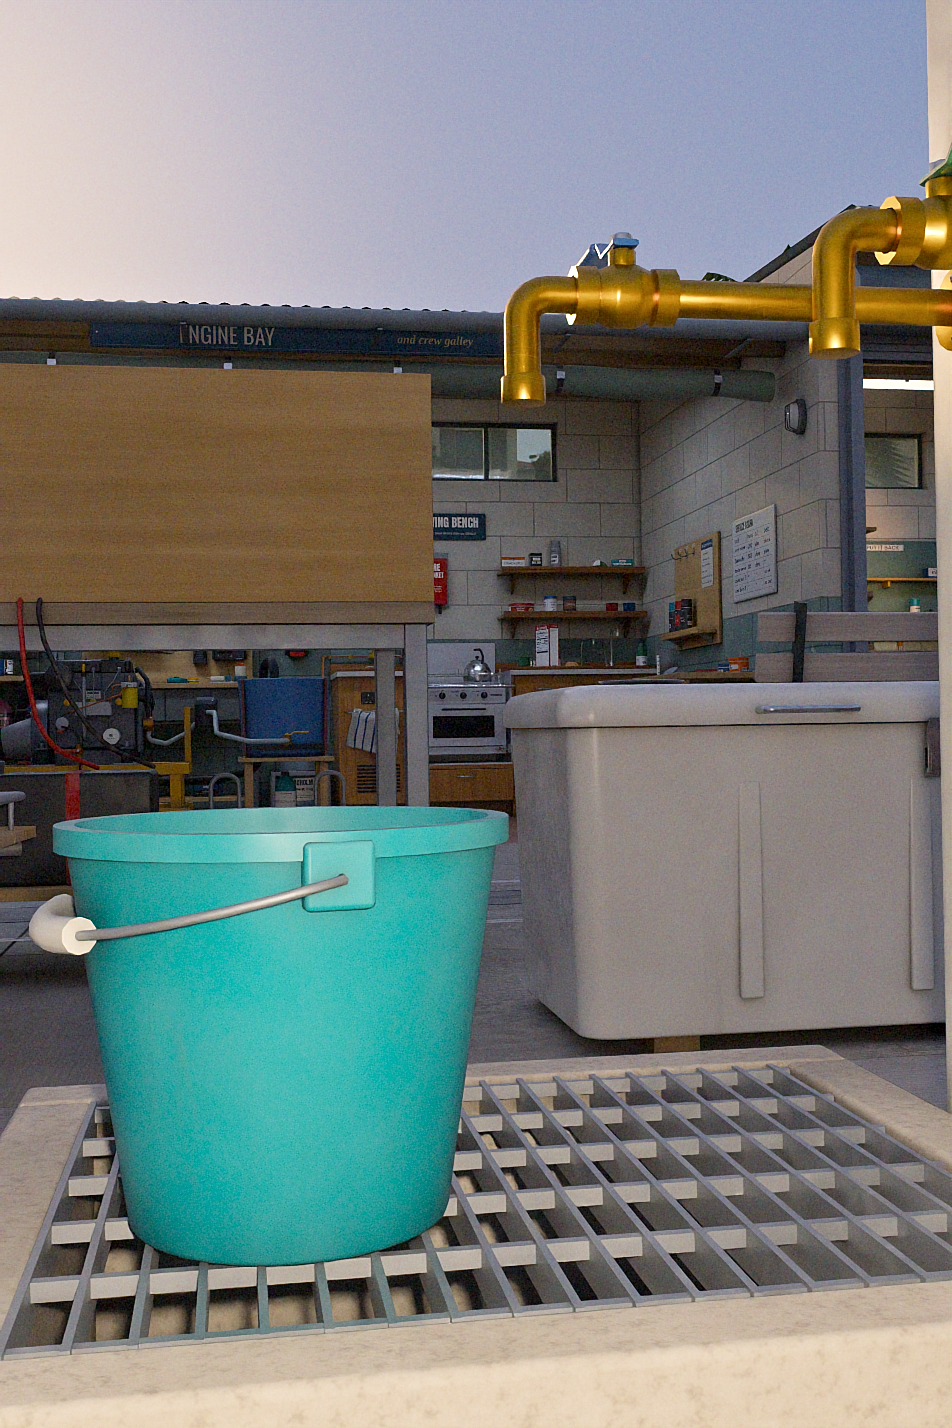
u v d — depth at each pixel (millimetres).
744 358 7674
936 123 942
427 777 3181
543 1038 2532
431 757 9393
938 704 2426
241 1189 650
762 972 2390
